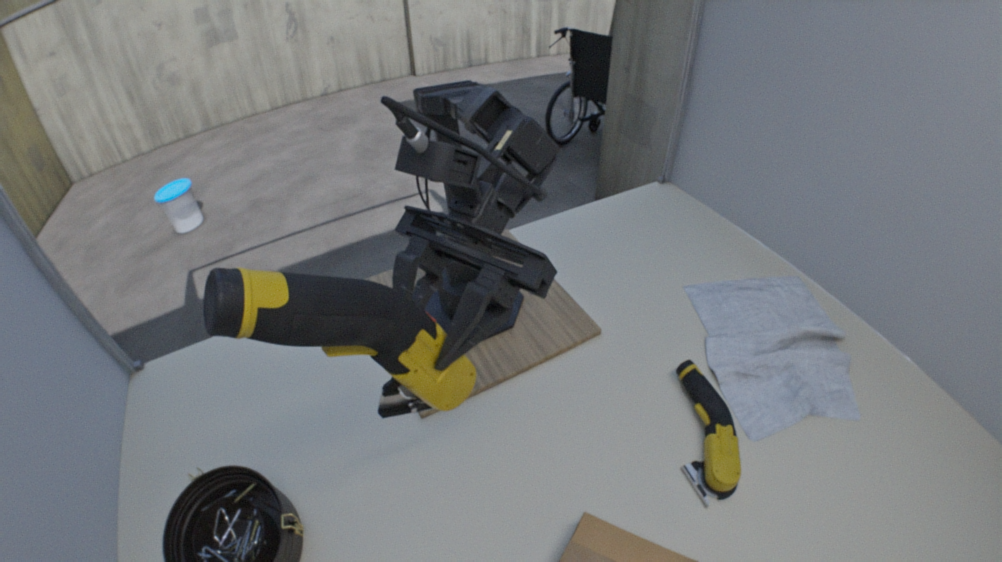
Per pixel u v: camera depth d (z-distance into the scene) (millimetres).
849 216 781
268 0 3482
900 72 567
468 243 380
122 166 3447
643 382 734
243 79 3828
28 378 410
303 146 3311
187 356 774
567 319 834
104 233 2458
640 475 600
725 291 903
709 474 558
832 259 853
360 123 3632
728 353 763
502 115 388
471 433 667
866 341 766
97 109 3071
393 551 518
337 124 3655
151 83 3286
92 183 3215
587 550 473
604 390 725
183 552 446
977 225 517
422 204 2518
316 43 4025
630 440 648
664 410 687
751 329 813
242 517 534
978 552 382
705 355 772
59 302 545
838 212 804
